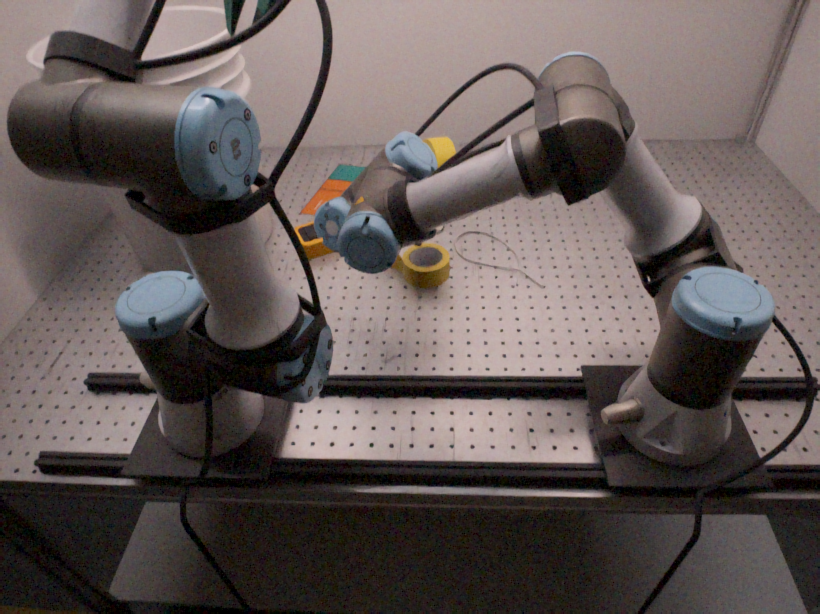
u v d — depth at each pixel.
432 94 1.204
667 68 1.137
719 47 1.102
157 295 0.557
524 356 0.781
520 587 1.076
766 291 0.515
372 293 0.899
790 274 0.881
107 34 0.393
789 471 0.608
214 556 1.152
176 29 0.924
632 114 1.210
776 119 1.132
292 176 1.205
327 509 1.220
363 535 1.171
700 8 1.055
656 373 0.584
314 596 1.083
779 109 1.120
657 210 0.568
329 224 0.655
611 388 0.697
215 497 0.670
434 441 0.684
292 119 1.261
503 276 0.914
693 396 0.559
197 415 0.620
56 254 0.980
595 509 0.661
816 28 0.996
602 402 0.682
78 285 0.957
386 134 1.275
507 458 0.661
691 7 1.054
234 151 0.368
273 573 1.120
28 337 0.864
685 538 1.128
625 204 0.570
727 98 1.172
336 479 0.646
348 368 0.781
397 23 1.107
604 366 0.725
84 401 0.760
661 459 0.614
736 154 1.182
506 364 0.772
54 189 0.974
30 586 1.344
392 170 0.590
